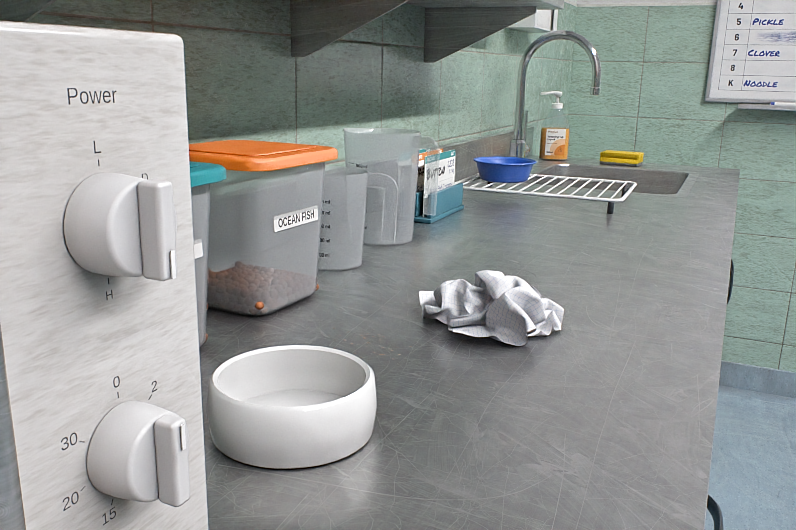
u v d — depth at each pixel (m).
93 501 0.308
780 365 2.783
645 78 2.749
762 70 2.575
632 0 2.707
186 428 0.322
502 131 2.129
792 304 2.718
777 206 2.665
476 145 1.860
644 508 0.454
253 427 0.481
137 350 0.320
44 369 0.276
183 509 0.363
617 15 2.740
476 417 0.569
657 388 0.629
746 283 2.767
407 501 0.456
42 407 0.278
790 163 2.617
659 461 0.510
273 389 0.588
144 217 0.278
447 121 1.723
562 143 2.218
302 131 1.159
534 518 0.442
